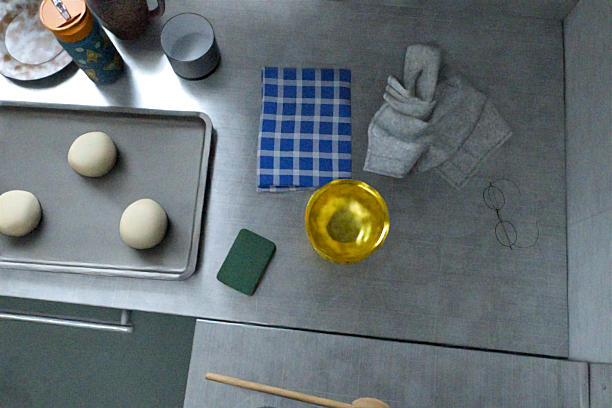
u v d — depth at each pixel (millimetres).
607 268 736
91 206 885
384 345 823
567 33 937
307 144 901
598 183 782
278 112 916
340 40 954
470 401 801
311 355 822
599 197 773
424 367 814
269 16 969
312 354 822
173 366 1690
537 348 817
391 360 818
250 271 824
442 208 875
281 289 848
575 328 807
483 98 883
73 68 952
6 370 1698
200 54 943
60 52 951
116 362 1697
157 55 955
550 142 899
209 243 869
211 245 868
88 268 841
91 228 876
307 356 822
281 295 846
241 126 918
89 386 1680
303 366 818
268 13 971
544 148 896
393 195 882
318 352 823
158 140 912
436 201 878
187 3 980
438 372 812
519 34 949
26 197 855
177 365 1690
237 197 887
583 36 875
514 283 842
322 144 900
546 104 916
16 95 942
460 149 896
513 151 896
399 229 868
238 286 819
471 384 807
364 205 819
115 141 913
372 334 828
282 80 925
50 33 965
